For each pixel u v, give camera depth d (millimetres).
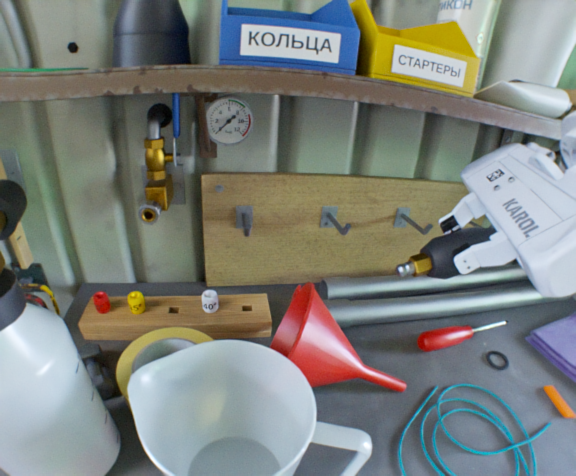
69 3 298
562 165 267
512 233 200
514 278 566
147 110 382
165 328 358
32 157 376
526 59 305
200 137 407
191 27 343
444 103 238
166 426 276
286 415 326
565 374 374
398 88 227
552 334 430
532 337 430
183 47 253
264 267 513
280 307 486
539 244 173
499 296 485
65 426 187
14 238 372
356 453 288
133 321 388
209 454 276
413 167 489
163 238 478
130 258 493
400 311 449
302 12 356
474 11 282
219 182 431
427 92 232
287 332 409
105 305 387
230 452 281
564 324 453
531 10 290
